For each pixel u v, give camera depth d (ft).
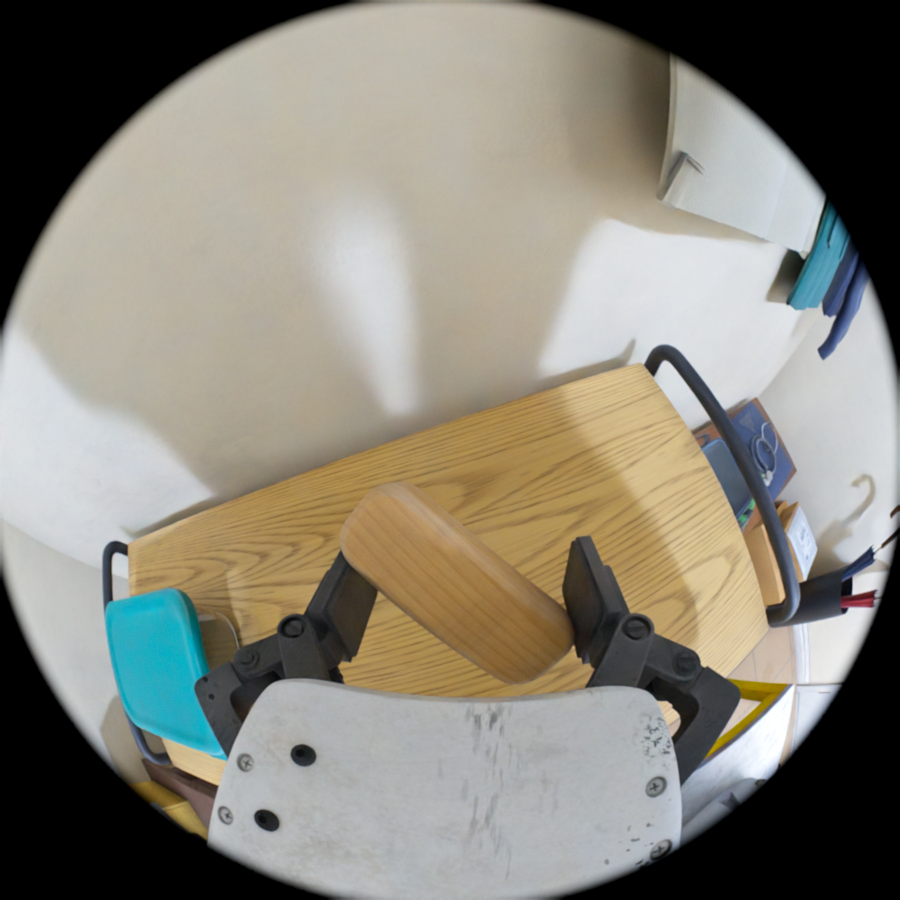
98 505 0.556
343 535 0.332
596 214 0.421
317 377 0.600
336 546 0.638
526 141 0.280
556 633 0.292
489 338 0.666
